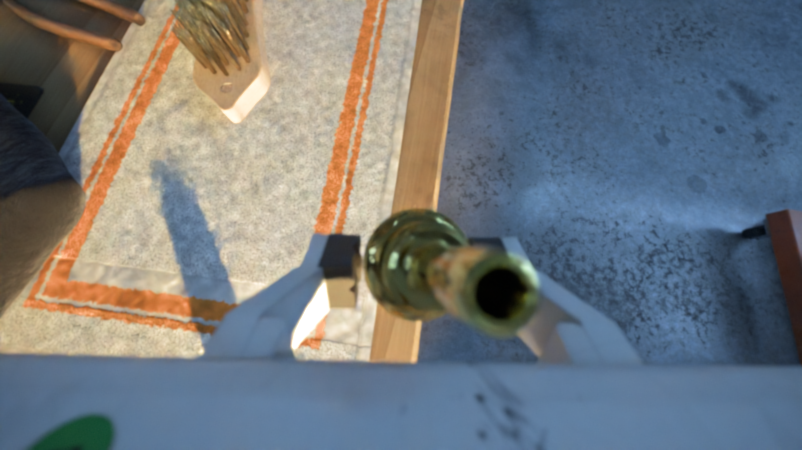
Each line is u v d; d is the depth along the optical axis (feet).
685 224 3.878
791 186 4.062
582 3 5.142
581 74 4.648
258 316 0.204
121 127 0.875
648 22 5.013
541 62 4.718
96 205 0.797
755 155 4.213
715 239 3.816
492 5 5.109
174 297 0.723
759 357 3.376
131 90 0.918
